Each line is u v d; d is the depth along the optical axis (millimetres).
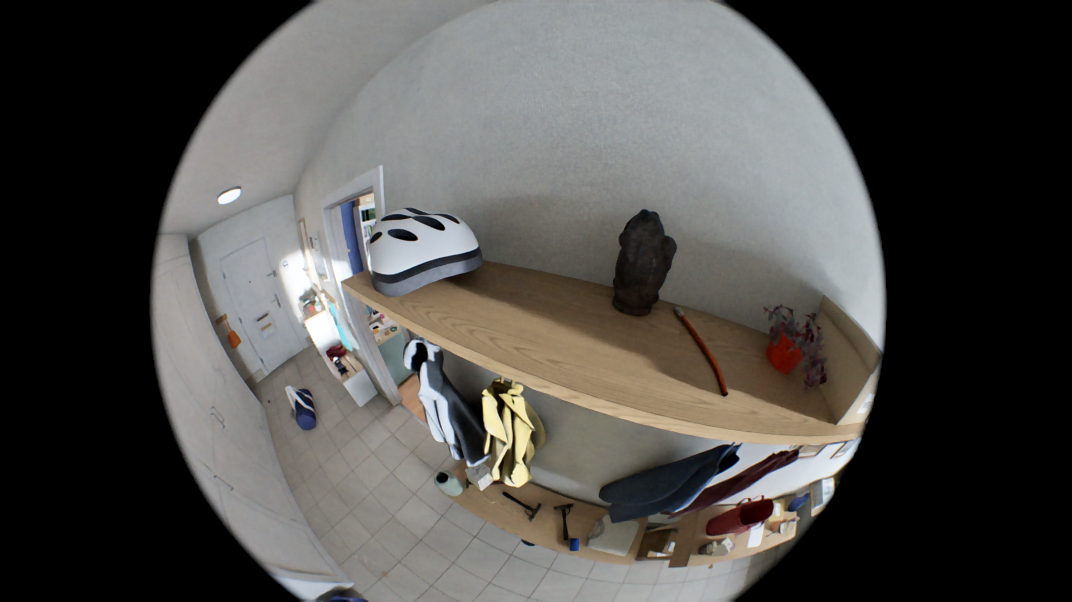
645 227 233
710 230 240
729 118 125
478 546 829
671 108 177
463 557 724
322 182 841
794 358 113
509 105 295
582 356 212
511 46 212
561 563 693
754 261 207
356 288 351
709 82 104
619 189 293
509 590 486
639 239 239
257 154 329
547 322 267
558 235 381
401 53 275
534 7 123
